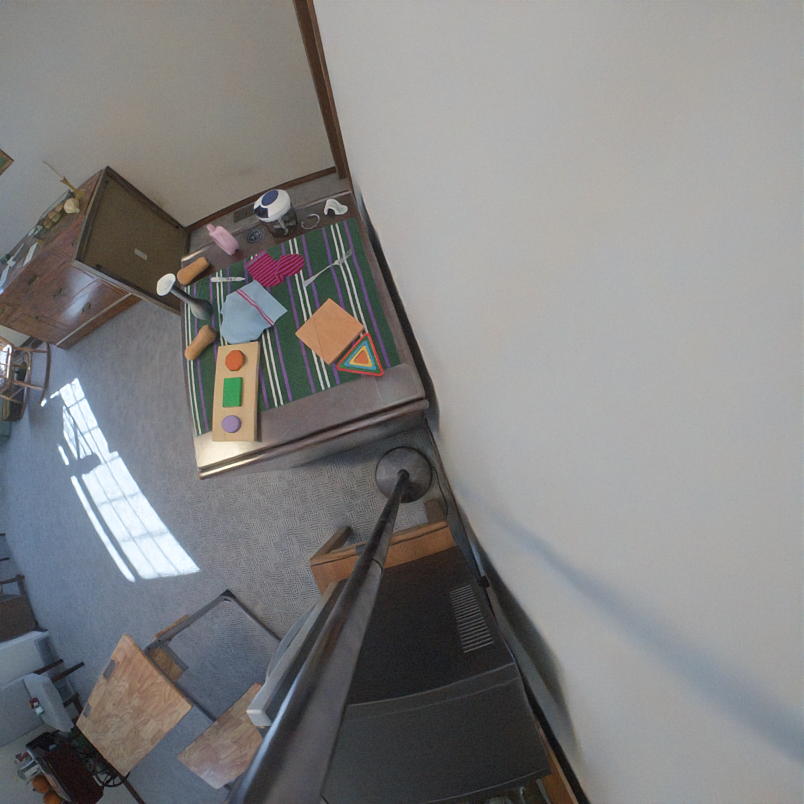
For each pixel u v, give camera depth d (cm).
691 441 8.9
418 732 30.0
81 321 155.8
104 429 153.4
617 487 14.7
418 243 43.3
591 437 16.5
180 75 84.8
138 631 120.9
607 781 17.1
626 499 14.0
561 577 26.6
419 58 16.9
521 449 29.7
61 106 58.1
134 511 141.2
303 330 81.9
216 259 91.1
